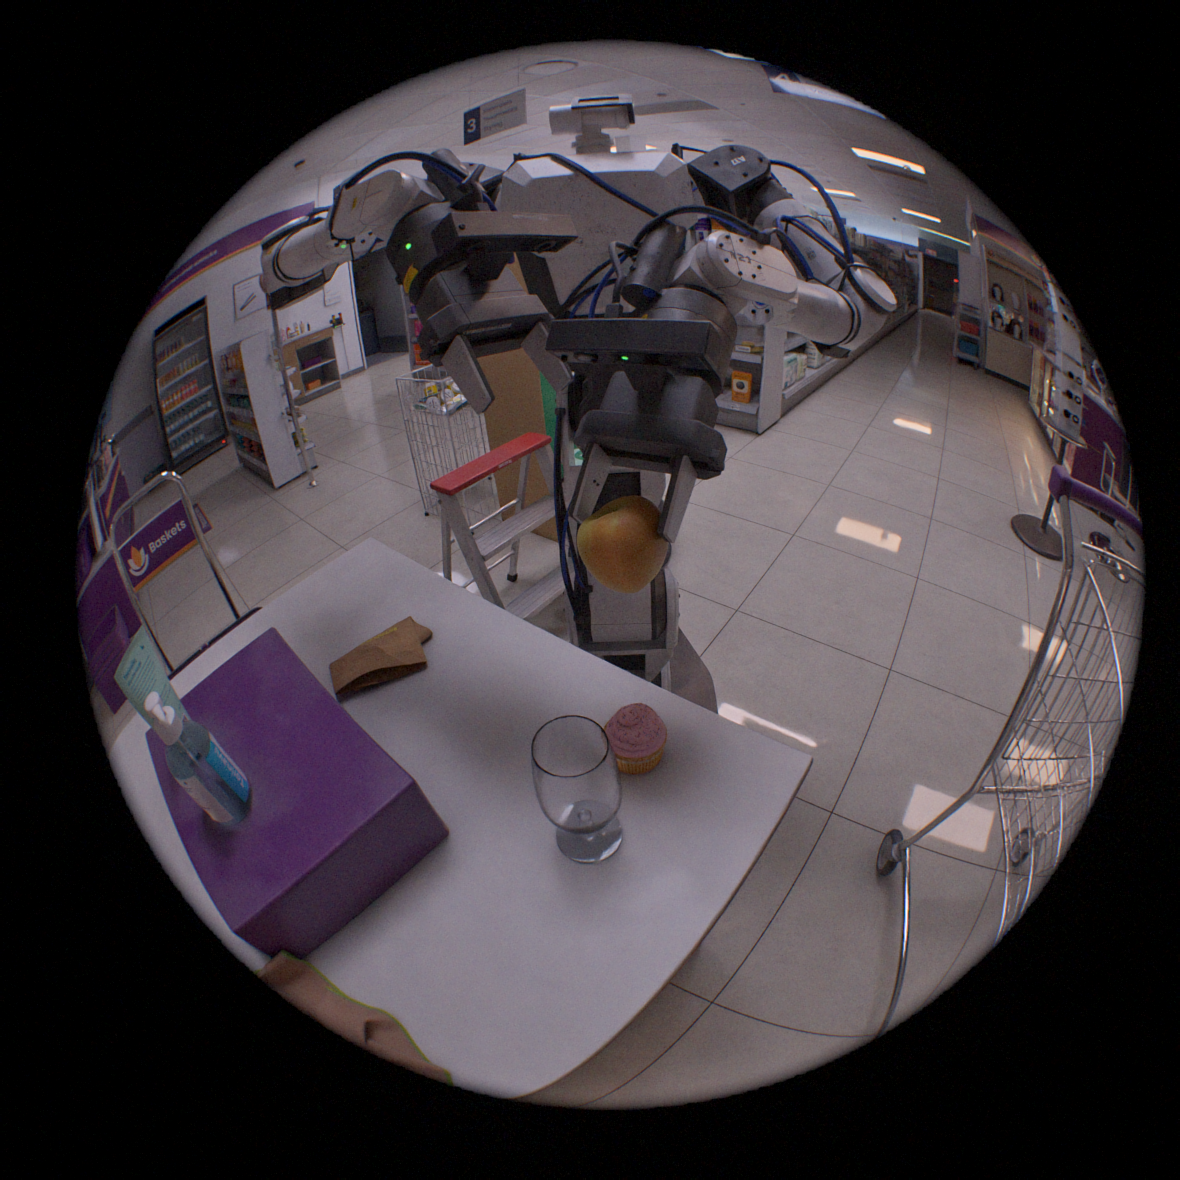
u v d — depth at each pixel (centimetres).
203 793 27.5
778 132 454.6
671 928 34.5
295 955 27.3
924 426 339.7
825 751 132.2
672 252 39.9
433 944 33.0
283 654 48.6
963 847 96.5
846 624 173.3
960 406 394.7
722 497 251.8
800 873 103.4
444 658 62.0
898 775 121.1
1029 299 428.8
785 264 40.9
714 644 171.0
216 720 40.3
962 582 186.3
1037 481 267.9
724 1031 70.8
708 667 162.9
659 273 39.0
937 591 183.2
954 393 432.4
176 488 368.0
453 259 35.6
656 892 37.5
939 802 110.6
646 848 41.1
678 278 39.8
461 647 63.5
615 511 39.5
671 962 31.9
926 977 65.7
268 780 35.3
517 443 154.1
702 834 41.8
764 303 42.1
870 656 159.6
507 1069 22.2
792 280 41.1
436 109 299.4
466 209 36.6
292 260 41.1
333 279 521.9
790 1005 73.6
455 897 37.1
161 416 347.4
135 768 41.1
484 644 63.8
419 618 68.4
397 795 35.6
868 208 1091.8
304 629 67.4
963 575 190.1
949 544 209.6
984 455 298.8
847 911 91.9
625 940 33.9
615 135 556.0
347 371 604.0
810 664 159.8
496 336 40.3
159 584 225.4
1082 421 157.8
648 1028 74.0
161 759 34.4
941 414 368.2
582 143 52.2
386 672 59.2
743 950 88.9
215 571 103.9
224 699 42.8
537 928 35.0
